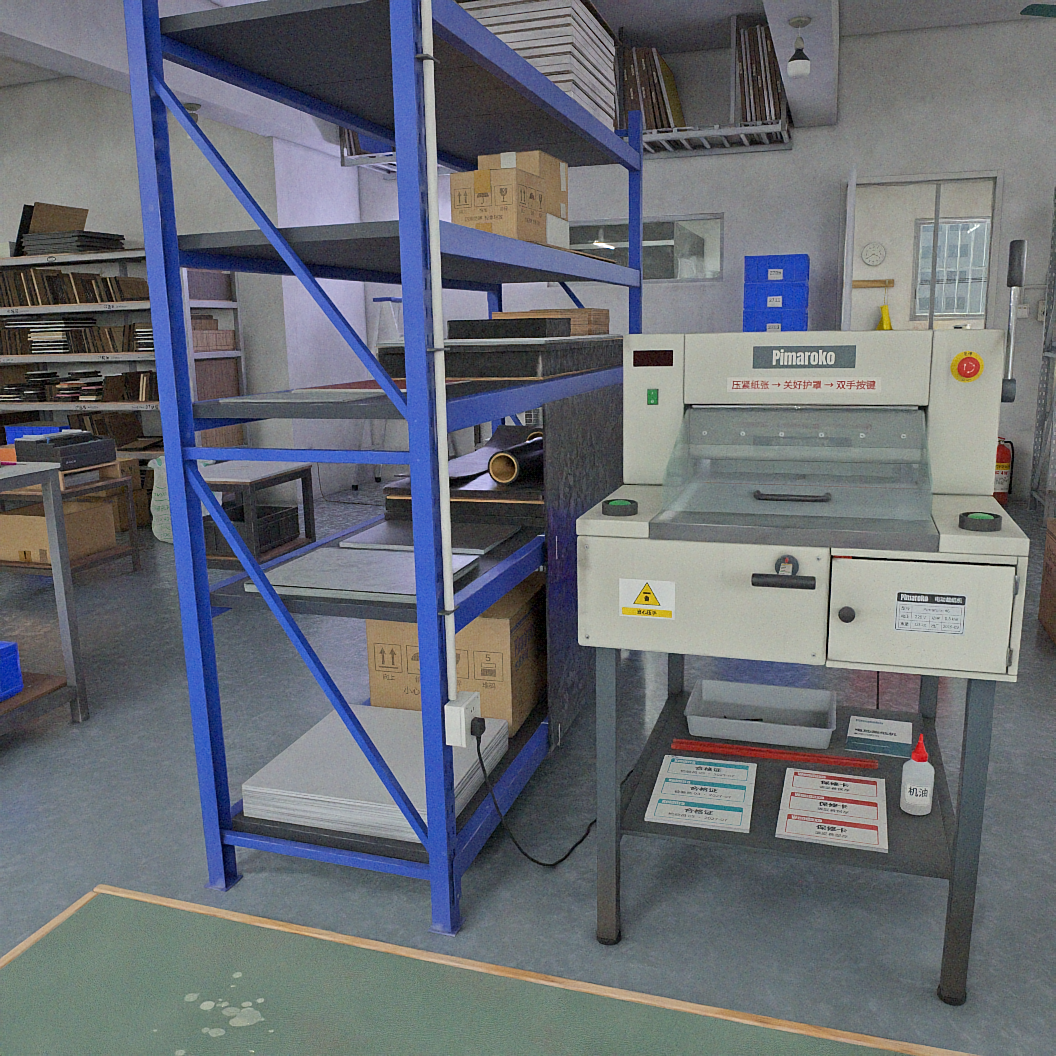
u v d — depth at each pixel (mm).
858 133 6424
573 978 1830
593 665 3010
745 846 1837
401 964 632
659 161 6869
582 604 1731
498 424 3780
